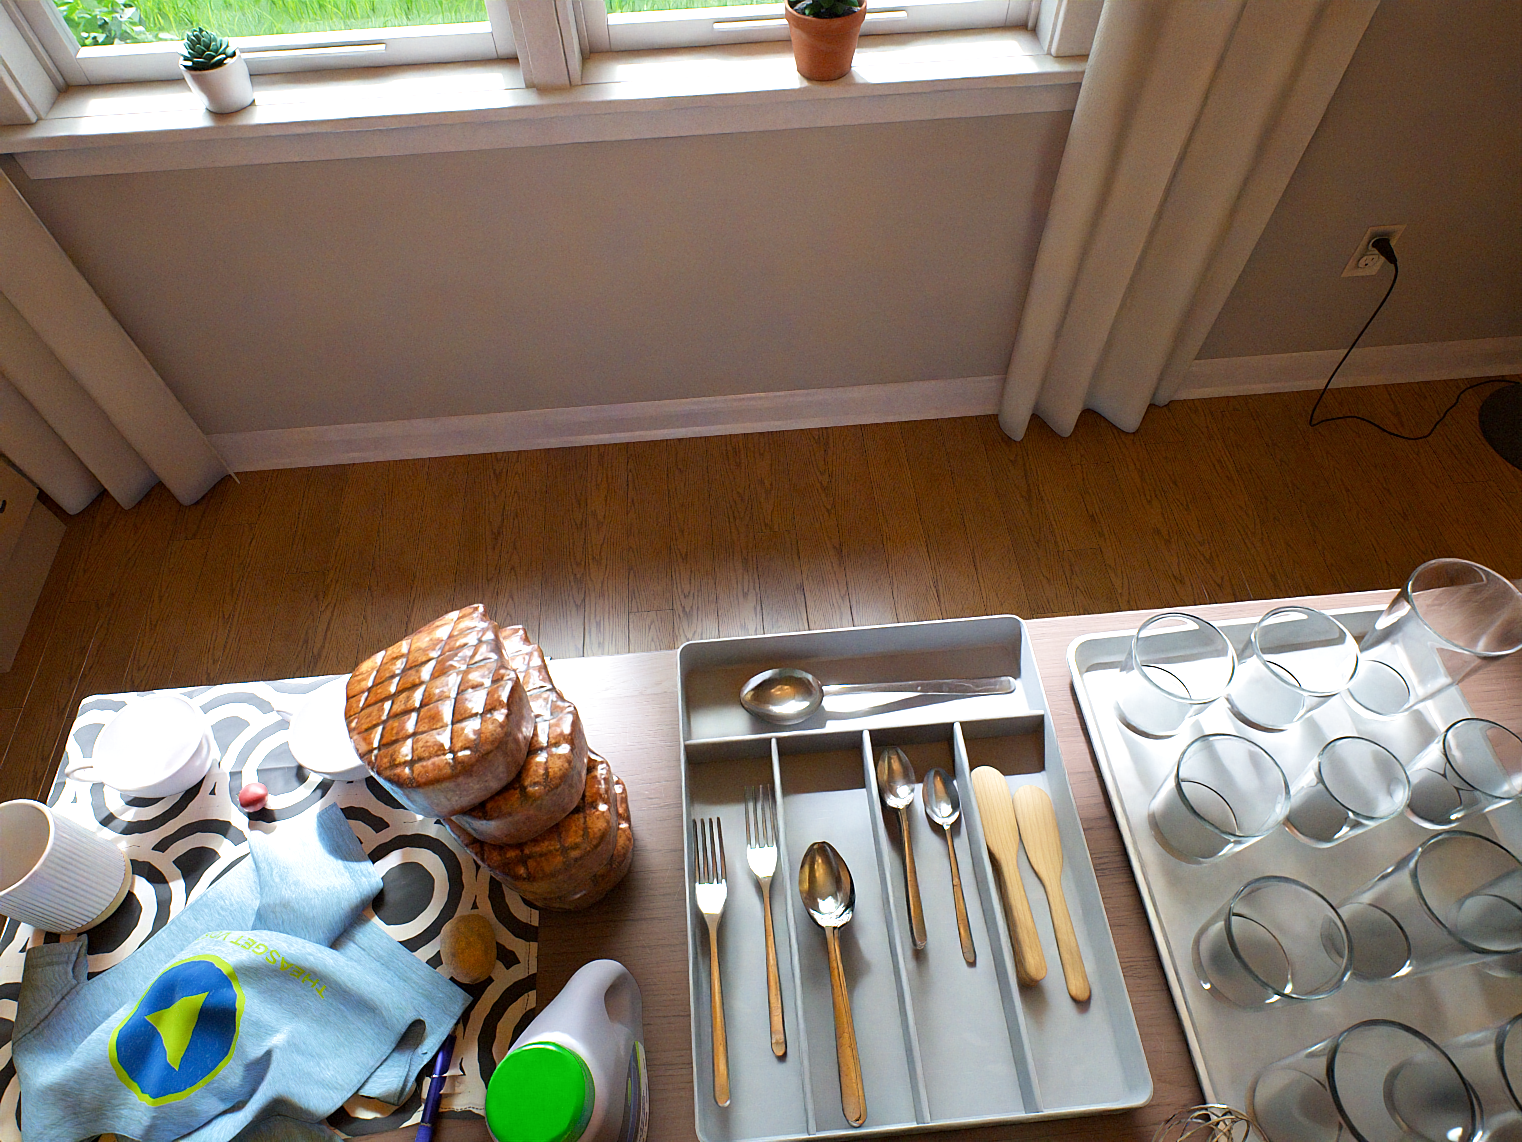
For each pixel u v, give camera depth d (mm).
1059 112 1517
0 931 1497
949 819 793
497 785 652
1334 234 1765
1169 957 717
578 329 1800
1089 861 733
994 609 1788
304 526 1926
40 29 1364
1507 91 1553
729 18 1432
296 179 1501
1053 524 1894
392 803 820
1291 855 780
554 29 1335
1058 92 1473
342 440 1973
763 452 2011
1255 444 1998
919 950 742
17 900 689
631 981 682
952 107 1479
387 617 1803
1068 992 720
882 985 729
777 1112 683
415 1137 683
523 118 1399
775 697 863
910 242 1700
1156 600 1792
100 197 1499
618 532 1903
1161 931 727
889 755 802
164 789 780
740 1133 676
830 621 1780
